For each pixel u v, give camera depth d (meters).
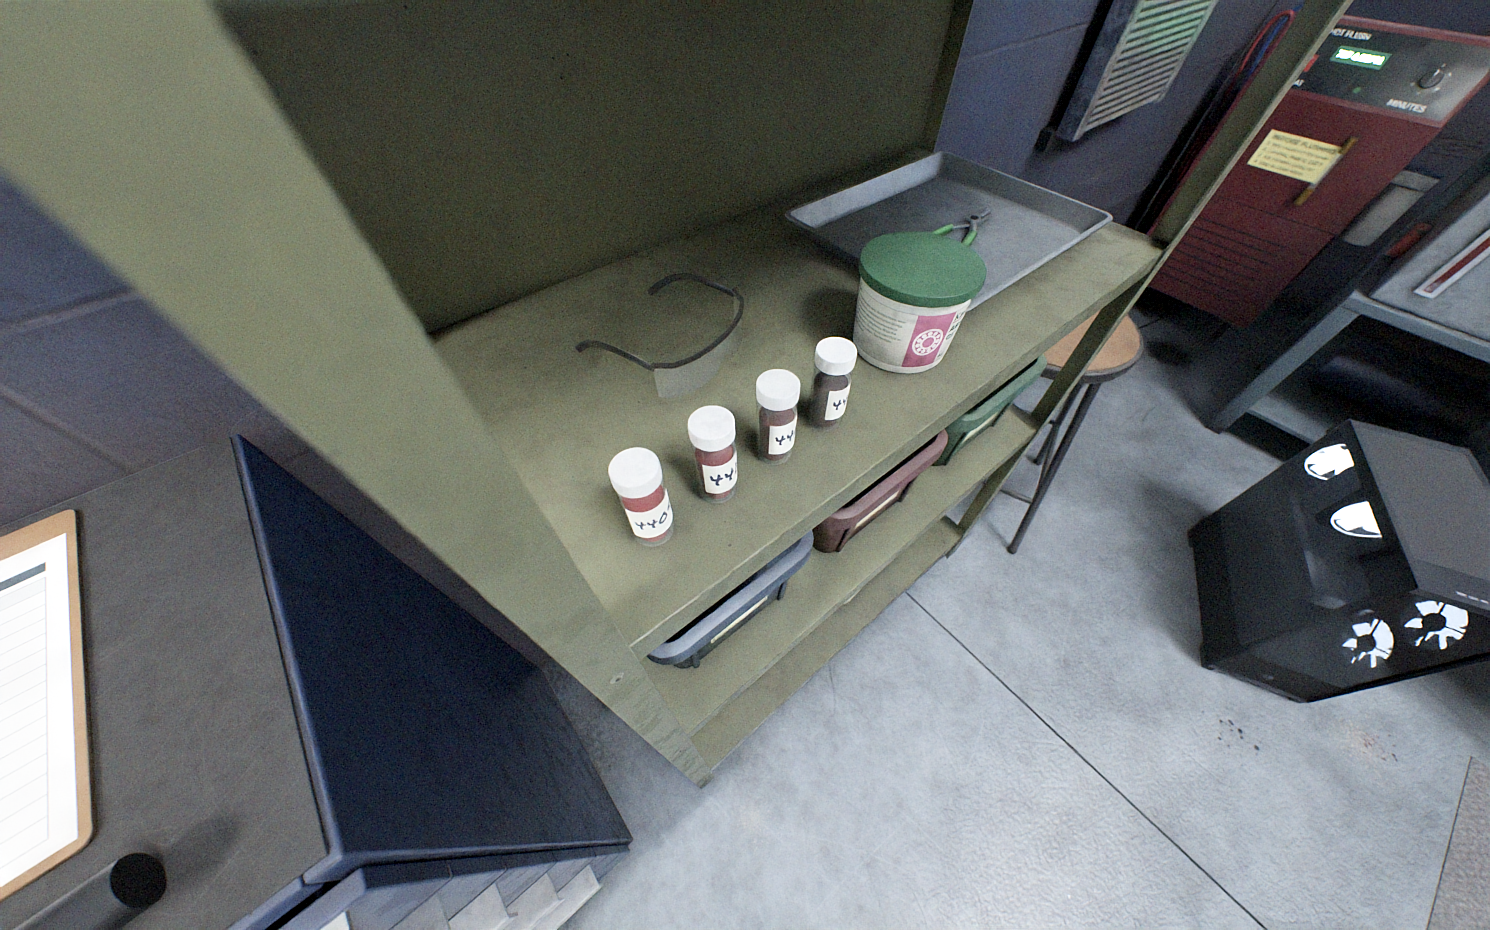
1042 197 0.715
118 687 0.342
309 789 0.307
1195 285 1.919
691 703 0.653
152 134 0.077
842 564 0.780
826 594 0.749
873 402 0.483
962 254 0.469
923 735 1.130
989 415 0.788
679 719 0.641
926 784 1.071
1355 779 1.084
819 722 1.144
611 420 0.465
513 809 0.550
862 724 1.143
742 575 0.390
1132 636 1.275
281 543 0.438
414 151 0.442
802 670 1.101
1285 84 0.516
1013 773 1.085
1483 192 1.113
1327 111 1.469
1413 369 1.473
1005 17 0.834
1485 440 1.526
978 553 1.419
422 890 0.358
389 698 0.447
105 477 0.451
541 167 0.516
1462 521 0.910
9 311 0.358
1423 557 0.863
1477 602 0.812
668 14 0.503
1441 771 1.095
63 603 0.375
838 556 0.789
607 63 0.496
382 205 0.451
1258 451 1.667
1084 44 1.038
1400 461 0.997
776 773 1.081
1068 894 0.961
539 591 0.220
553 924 0.698
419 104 0.425
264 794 0.305
